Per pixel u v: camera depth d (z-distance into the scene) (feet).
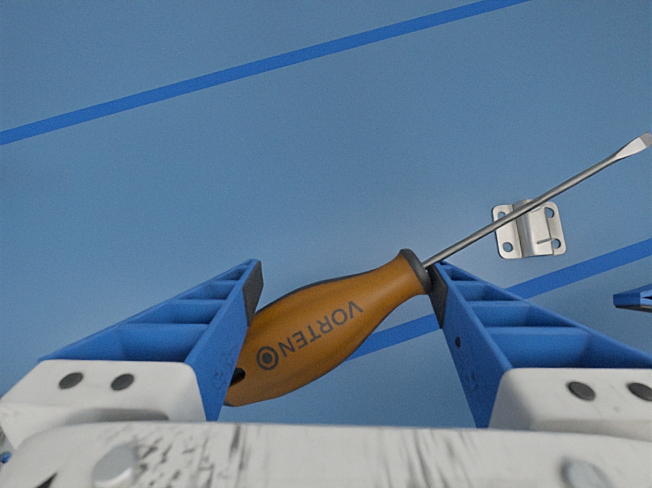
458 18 1.451
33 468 0.164
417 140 1.347
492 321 0.326
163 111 1.367
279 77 1.397
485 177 1.320
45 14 1.450
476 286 0.362
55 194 1.302
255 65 1.406
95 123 1.357
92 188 1.307
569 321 0.288
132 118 1.361
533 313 0.315
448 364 1.192
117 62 1.408
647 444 0.166
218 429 0.174
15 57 1.411
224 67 1.405
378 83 1.393
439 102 1.378
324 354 0.385
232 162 1.328
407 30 1.439
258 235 1.275
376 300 0.396
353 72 1.402
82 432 0.178
